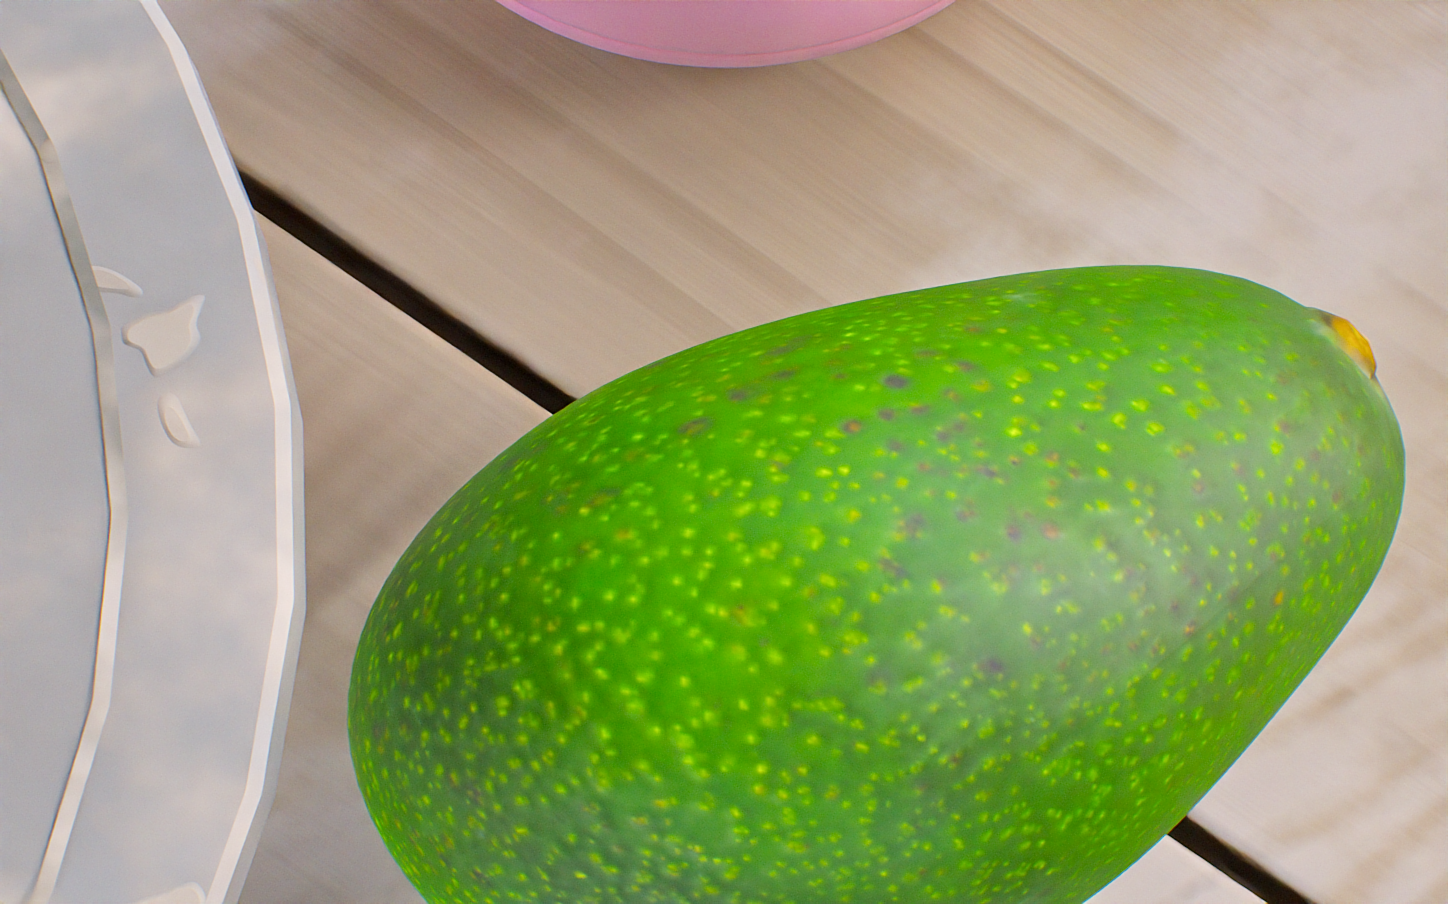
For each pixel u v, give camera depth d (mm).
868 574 309
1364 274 384
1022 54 387
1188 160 385
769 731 308
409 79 385
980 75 386
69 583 262
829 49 366
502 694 315
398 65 385
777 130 385
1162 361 327
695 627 308
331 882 372
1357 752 377
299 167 383
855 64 386
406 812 326
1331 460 331
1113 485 318
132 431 264
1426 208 385
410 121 384
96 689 261
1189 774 327
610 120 384
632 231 383
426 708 320
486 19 386
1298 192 385
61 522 263
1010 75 386
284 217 401
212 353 265
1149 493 319
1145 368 326
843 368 322
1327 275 384
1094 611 314
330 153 383
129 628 262
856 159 384
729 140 384
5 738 260
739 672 307
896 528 310
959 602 310
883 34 367
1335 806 376
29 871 259
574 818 313
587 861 315
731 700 308
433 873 328
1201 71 387
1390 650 378
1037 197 384
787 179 384
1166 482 320
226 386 264
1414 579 379
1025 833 316
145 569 262
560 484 320
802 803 309
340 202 382
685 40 359
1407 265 384
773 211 383
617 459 319
